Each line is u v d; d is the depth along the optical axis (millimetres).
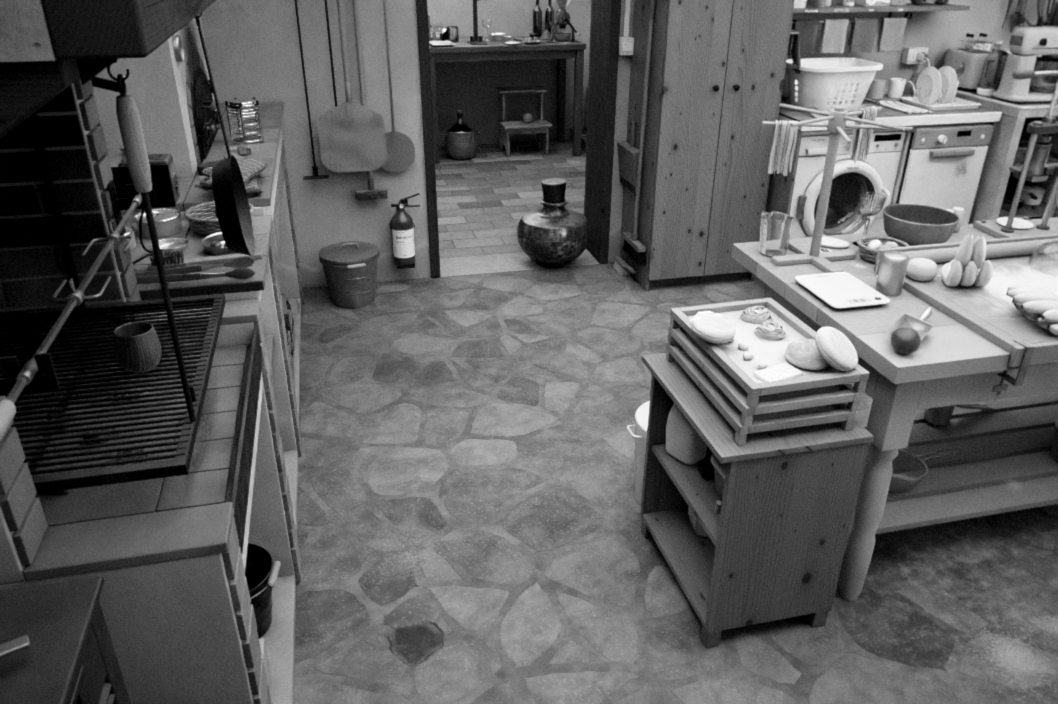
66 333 1728
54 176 1736
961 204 4312
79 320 1782
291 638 2142
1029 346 1917
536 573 2424
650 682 2076
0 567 1179
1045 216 2668
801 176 4081
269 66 3806
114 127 2598
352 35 3830
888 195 4144
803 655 2154
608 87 4210
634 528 2606
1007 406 2906
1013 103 4115
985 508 2392
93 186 1764
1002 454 2647
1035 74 2456
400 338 3800
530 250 4479
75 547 1236
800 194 4125
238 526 1397
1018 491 2465
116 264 1857
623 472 2873
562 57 6484
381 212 4236
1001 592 2363
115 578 1232
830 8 4064
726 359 1958
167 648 1313
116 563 1219
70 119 1697
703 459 2368
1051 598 2343
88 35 912
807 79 3986
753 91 3939
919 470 2477
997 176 4226
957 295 2193
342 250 4045
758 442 1924
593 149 4543
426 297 4222
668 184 4051
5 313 1815
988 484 2515
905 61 4506
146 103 2589
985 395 2070
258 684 1410
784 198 4117
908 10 4163
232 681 1375
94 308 1837
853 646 2184
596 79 4369
